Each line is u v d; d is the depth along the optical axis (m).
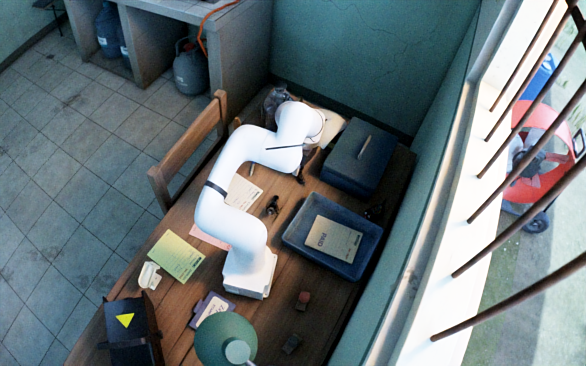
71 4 1.959
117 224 1.776
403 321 0.527
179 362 0.817
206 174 1.139
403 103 2.108
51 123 2.075
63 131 2.052
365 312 0.759
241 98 2.232
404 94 2.054
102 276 1.605
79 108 2.178
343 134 1.191
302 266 1.018
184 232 1.021
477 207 0.609
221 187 0.785
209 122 1.187
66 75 2.349
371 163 1.141
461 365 1.603
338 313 0.955
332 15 1.864
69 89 2.269
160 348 0.804
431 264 0.552
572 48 0.374
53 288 1.505
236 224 0.750
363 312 0.787
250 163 1.185
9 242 1.569
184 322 0.879
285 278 0.991
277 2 1.947
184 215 1.050
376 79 2.070
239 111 2.300
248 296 0.943
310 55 2.157
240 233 0.746
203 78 2.252
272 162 0.814
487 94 0.803
